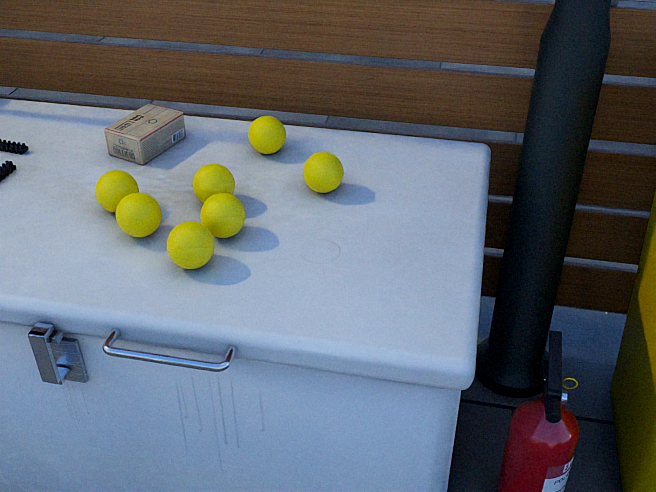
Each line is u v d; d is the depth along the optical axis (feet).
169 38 4.798
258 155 4.298
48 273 3.410
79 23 4.870
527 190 4.406
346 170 4.156
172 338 3.160
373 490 3.546
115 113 4.750
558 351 3.923
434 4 4.326
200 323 3.136
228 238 3.629
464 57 4.469
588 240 5.014
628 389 4.636
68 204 3.883
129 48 4.899
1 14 4.951
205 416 3.488
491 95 4.571
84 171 4.158
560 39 3.864
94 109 4.799
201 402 3.435
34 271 3.423
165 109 4.407
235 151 4.338
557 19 3.863
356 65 4.641
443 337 3.054
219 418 3.475
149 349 3.300
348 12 4.458
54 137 4.488
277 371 3.210
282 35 4.628
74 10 4.823
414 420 3.209
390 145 4.390
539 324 4.930
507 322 4.977
